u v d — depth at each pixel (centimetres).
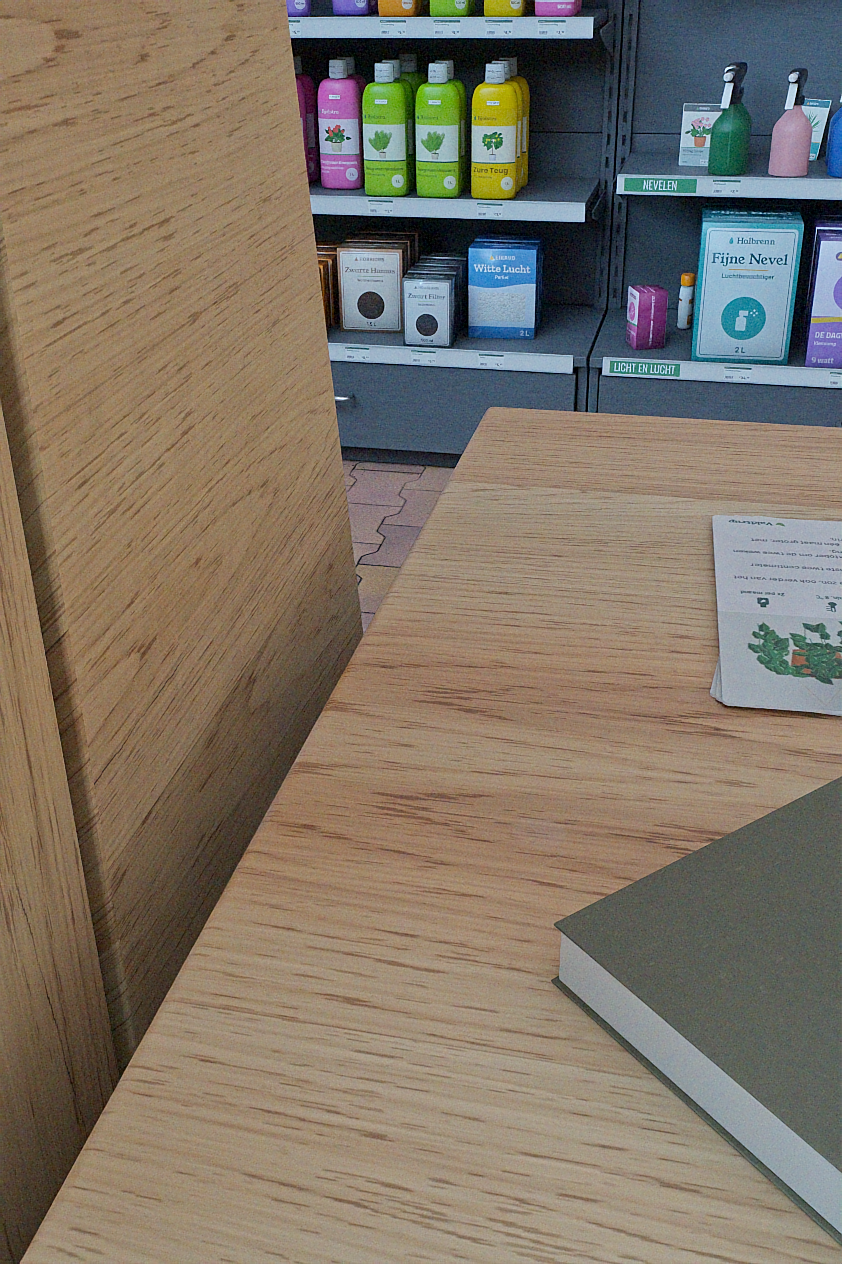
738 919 29.8
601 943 29.2
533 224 313.6
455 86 276.6
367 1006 30.1
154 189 37.7
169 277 39.3
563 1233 24.8
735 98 266.6
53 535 33.8
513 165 280.3
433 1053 28.8
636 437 62.6
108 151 34.7
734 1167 26.1
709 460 59.8
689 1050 27.0
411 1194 25.6
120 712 38.8
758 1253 24.4
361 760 38.9
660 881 31.0
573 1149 26.5
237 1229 25.0
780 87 287.8
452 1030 29.4
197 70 39.9
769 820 33.0
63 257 32.9
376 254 292.9
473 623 46.4
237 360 45.5
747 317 271.9
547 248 315.6
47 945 35.6
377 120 280.7
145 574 39.6
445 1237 24.8
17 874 33.6
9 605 31.9
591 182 300.4
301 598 55.6
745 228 263.7
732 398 279.5
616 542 52.2
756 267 266.9
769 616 45.9
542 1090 27.9
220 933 32.3
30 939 34.6
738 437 62.4
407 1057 28.7
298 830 36.0
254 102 44.8
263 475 49.4
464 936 32.1
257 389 47.8
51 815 35.1
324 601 59.2
